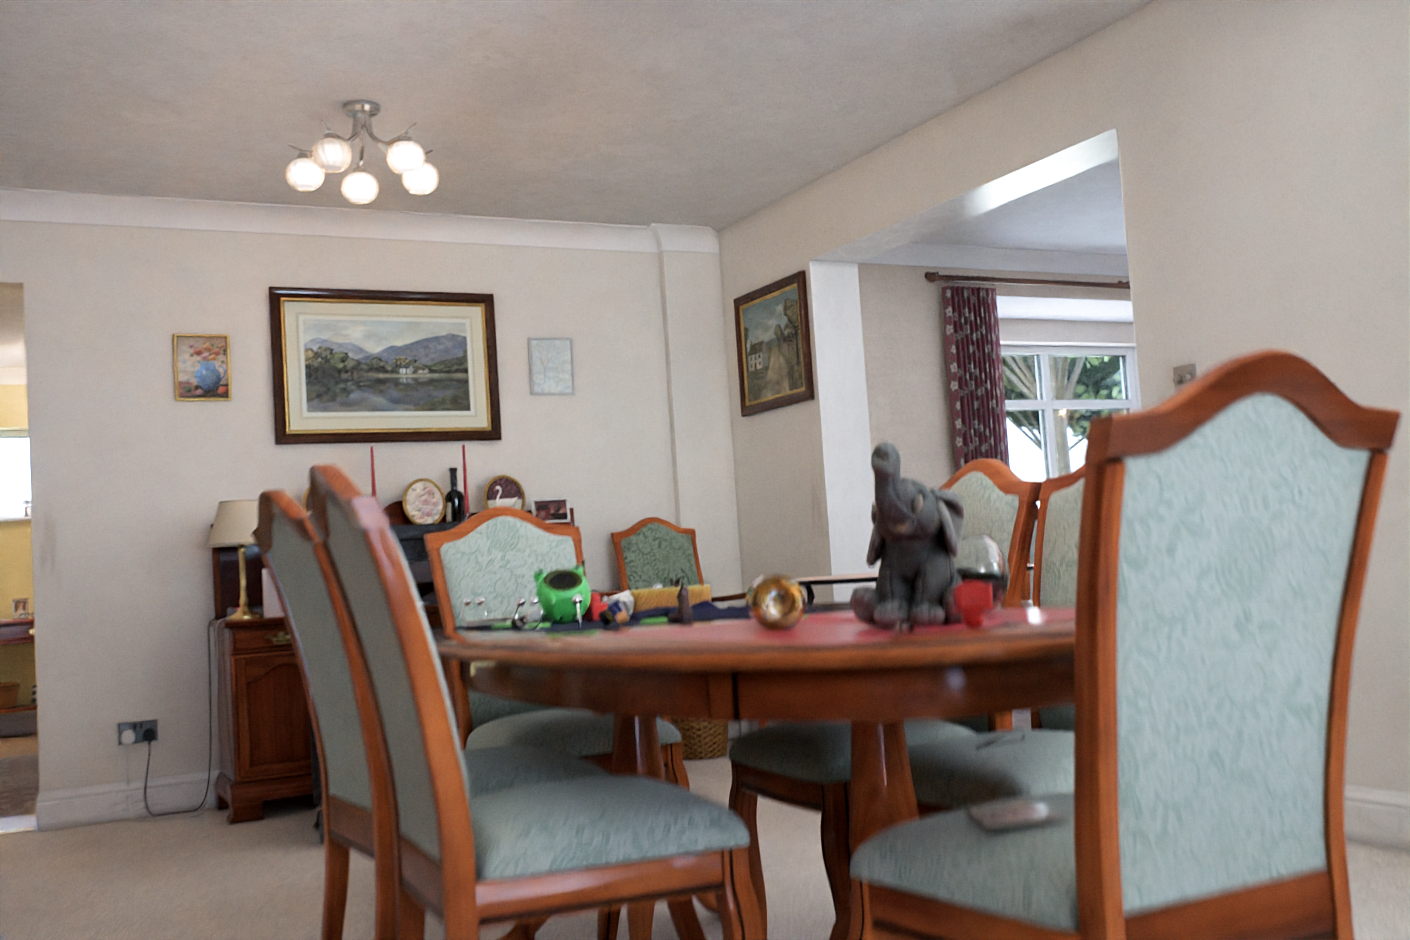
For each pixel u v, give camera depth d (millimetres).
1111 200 6682
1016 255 7711
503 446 6248
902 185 5405
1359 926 2881
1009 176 4863
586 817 2037
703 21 4123
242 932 3463
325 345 5902
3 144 4801
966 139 5040
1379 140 3534
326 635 2516
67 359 5440
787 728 2851
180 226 5677
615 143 5256
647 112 4920
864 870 1805
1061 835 1641
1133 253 4313
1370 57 3550
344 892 2712
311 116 4726
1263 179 3861
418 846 2112
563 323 6440
